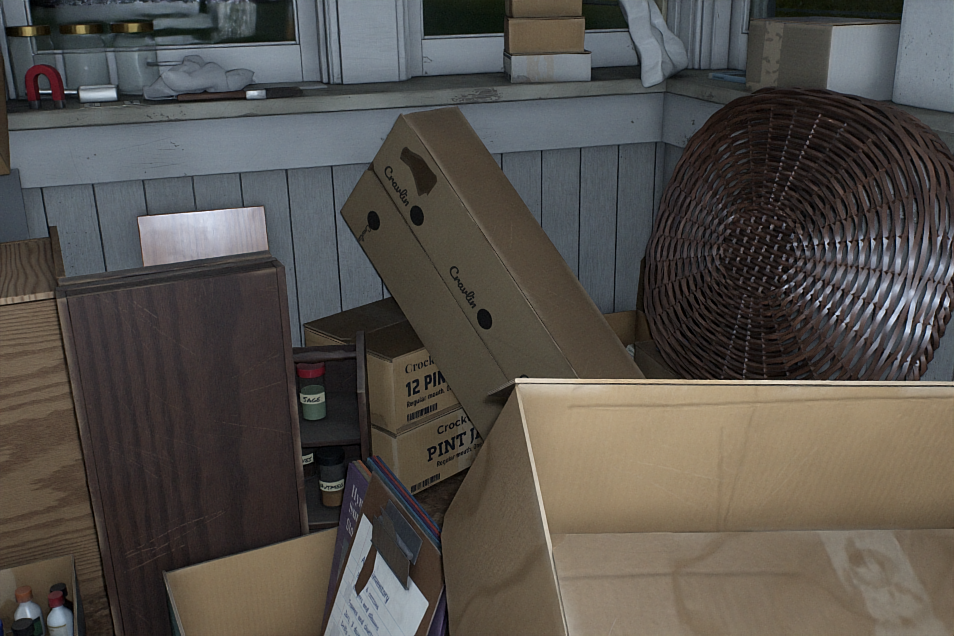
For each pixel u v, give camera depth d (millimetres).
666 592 597
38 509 1430
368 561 1147
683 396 791
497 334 1564
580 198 2108
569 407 785
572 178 2087
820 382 798
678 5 2085
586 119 2032
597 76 1981
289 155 1873
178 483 1199
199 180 1855
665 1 2114
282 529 1282
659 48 1815
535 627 616
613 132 2060
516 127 1992
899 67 1486
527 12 1888
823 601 603
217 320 1159
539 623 612
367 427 1497
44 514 1436
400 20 1928
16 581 1409
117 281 1128
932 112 1402
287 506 1275
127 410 1144
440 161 1578
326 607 1299
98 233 1830
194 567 1230
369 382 1721
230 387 1191
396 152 1633
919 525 919
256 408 1215
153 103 1693
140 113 1669
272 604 1299
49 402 1390
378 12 1903
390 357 1664
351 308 2030
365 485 1200
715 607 592
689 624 580
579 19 1869
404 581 1053
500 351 1569
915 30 1436
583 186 2100
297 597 1314
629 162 2114
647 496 858
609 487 846
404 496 1169
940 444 857
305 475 1672
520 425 731
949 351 1378
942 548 648
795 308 1348
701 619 584
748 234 1479
